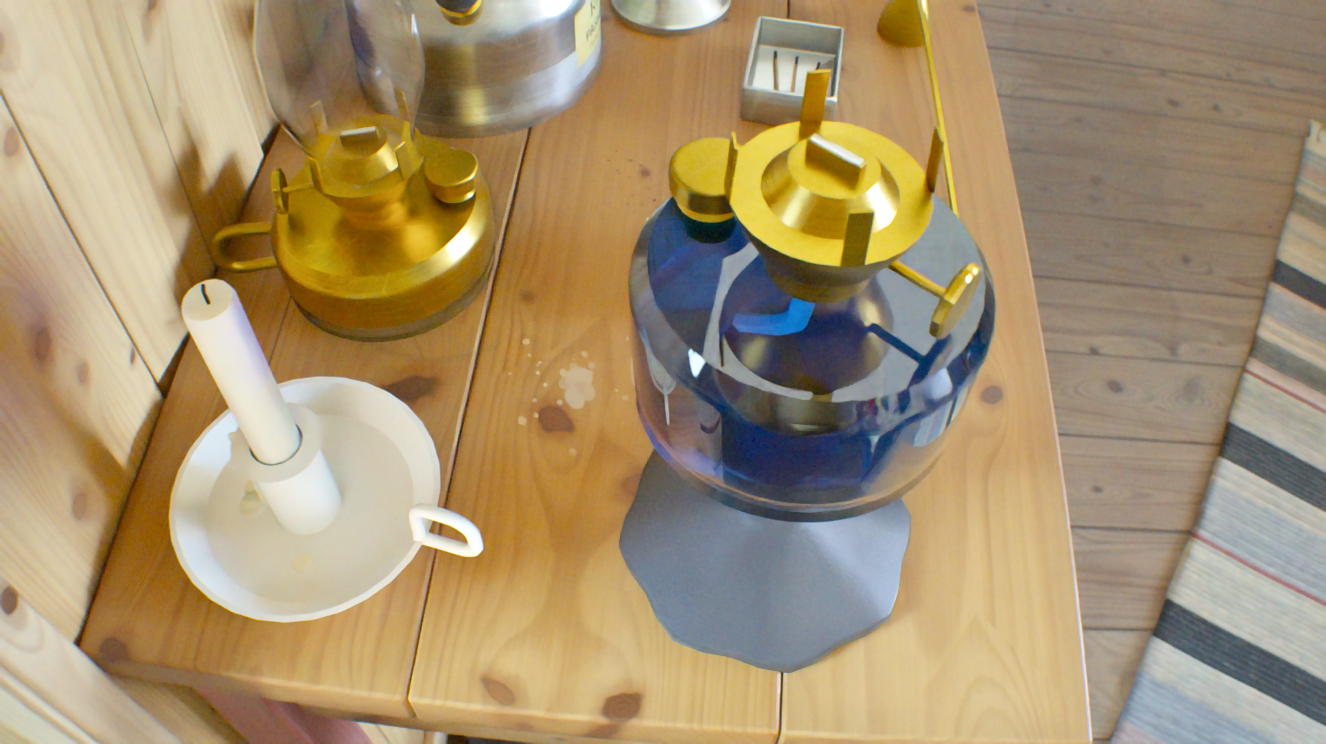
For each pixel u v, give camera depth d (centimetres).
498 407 51.4
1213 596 125.6
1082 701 42.6
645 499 47.4
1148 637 123.4
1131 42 193.2
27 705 38.9
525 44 58.4
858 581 44.4
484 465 49.5
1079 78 185.7
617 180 60.3
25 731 42.7
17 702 38.6
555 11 58.4
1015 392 51.9
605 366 52.8
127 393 48.2
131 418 48.8
